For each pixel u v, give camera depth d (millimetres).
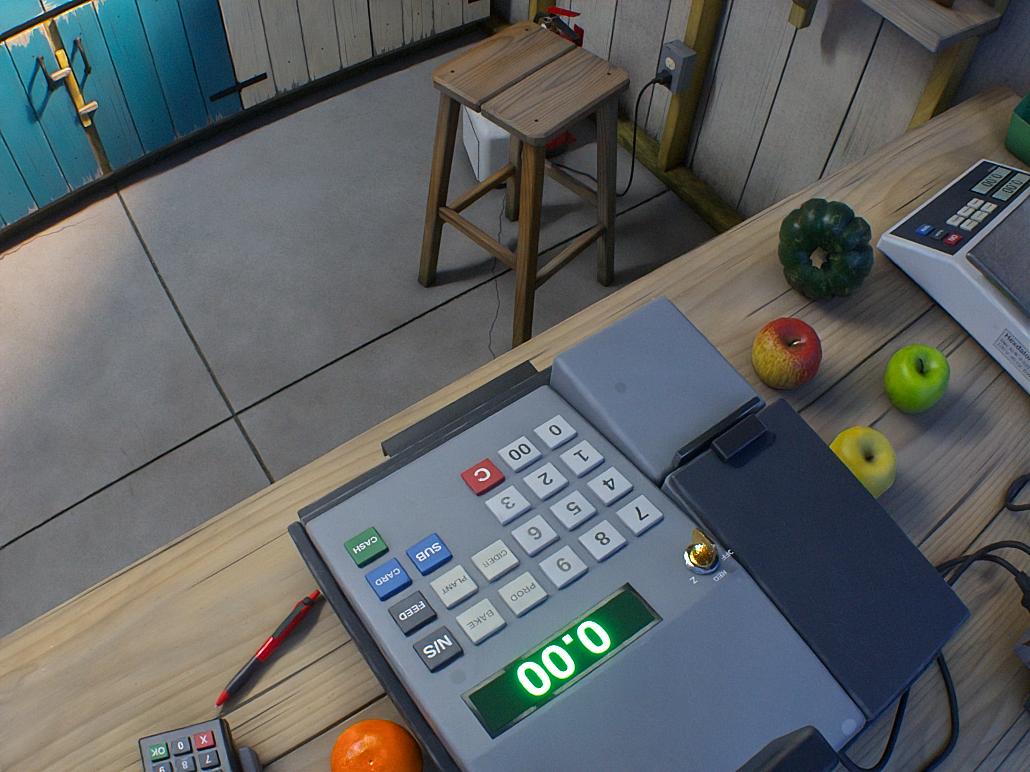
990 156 1081
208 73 2105
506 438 642
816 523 554
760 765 369
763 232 961
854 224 816
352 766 578
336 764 586
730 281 917
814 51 1661
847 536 548
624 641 509
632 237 2181
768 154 1973
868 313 899
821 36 1619
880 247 931
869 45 1519
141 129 2103
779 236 877
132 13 1814
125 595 701
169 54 1979
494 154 2142
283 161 2318
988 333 843
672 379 640
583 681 494
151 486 1753
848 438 731
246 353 1951
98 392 1881
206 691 658
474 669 509
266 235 2158
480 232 1786
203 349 1955
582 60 1556
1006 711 646
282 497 761
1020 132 1043
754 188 2086
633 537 565
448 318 2019
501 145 2120
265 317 2010
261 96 2281
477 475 615
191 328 1988
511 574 556
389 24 2355
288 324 2000
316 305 2033
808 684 491
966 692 660
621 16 2170
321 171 2295
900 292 919
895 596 523
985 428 818
